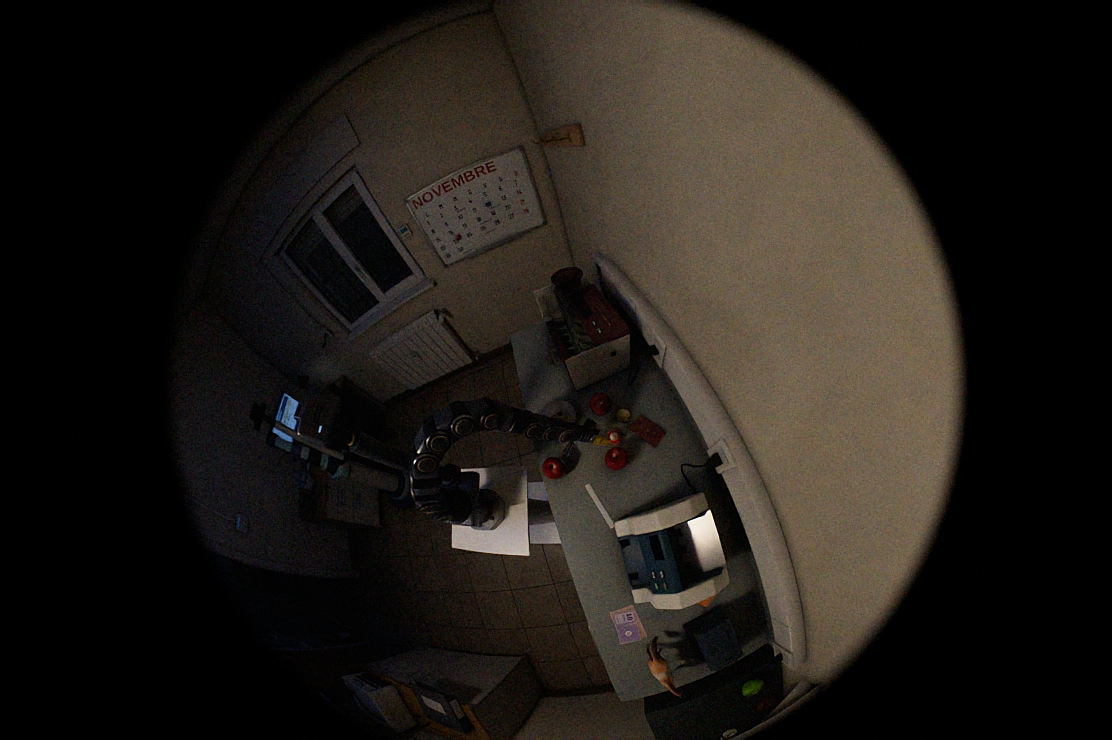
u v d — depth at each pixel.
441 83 0.422
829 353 0.189
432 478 0.409
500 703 0.420
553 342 1.079
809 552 0.230
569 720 0.370
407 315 1.651
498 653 0.954
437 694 0.303
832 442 0.203
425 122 0.610
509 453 1.812
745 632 0.318
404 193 0.928
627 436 0.789
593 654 0.890
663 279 0.608
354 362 1.764
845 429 0.175
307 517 1.042
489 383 2.216
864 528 0.105
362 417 1.763
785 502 0.330
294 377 1.491
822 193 0.095
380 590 1.283
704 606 0.424
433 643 0.991
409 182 0.886
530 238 1.499
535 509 1.079
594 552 0.619
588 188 0.767
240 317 0.663
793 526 0.297
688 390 0.622
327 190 0.635
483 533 0.747
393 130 0.559
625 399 0.860
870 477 0.118
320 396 0.276
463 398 2.200
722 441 0.491
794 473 0.302
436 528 1.586
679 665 0.323
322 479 1.205
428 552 1.479
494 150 0.916
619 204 0.620
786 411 0.310
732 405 0.494
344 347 1.589
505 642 1.012
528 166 1.052
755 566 0.428
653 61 0.119
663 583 0.396
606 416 0.844
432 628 1.082
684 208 0.369
